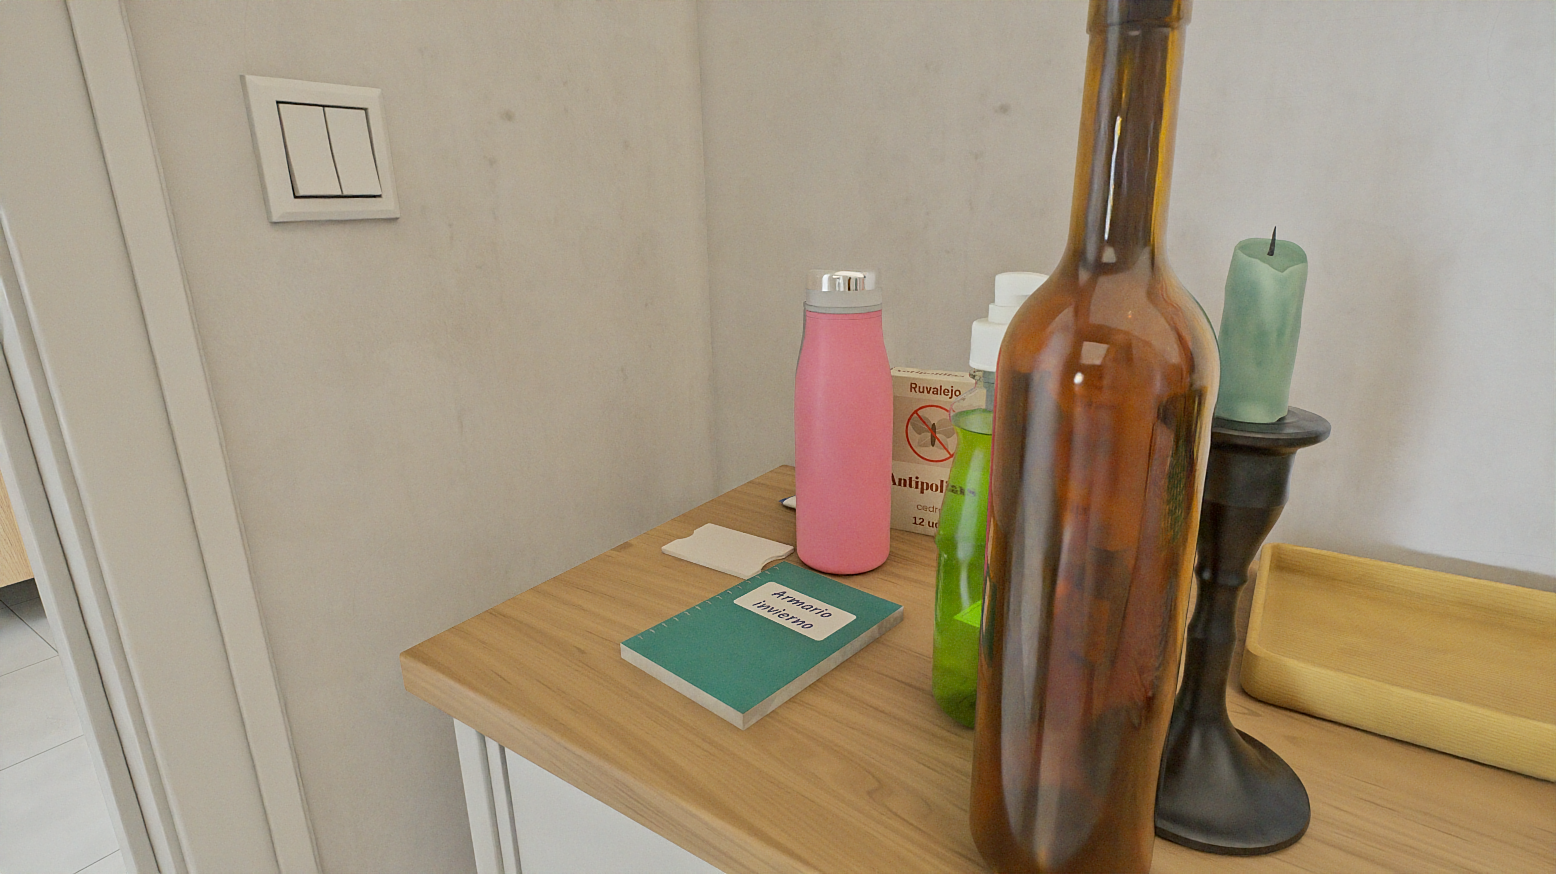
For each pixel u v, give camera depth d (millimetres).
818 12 697
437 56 560
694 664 454
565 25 645
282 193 483
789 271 780
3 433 425
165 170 441
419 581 608
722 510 706
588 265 701
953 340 701
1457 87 478
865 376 538
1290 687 414
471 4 575
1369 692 395
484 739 501
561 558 725
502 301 633
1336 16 502
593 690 449
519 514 678
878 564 583
